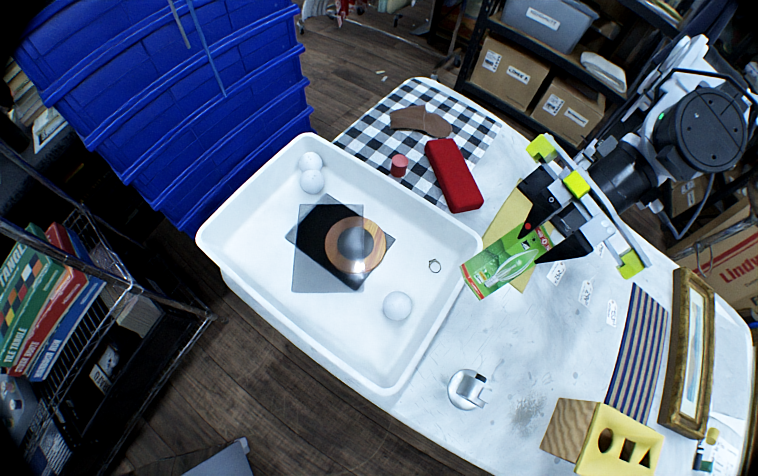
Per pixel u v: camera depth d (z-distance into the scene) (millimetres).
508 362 427
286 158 441
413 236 454
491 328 449
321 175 447
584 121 1453
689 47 123
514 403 400
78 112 295
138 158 460
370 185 456
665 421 372
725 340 476
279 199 455
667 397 400
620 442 287
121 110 367
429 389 399
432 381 405
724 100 94
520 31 1292
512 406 397
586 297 491
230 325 1067
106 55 282
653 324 478
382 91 1764
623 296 503
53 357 399
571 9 1027
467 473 925
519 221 543
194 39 417
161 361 796
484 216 539
